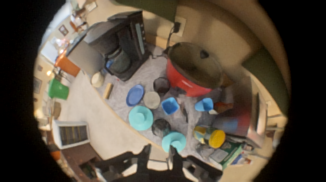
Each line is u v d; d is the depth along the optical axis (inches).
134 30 8.80
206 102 13.24
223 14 4.73
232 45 8.18
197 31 11.10
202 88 9.52
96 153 28.94
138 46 12.36
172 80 13.26
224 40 8.74
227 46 9.22
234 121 7.53
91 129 37.93
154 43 20.72
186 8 7.60
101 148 33.19
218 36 9.02
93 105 45.85
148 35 18.60
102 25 6.52
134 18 6.95
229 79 14.22
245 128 4.61
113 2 2.13
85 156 16.42
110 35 6.09
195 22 9.51
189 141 12.37
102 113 44.60
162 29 15.28
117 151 34.98
